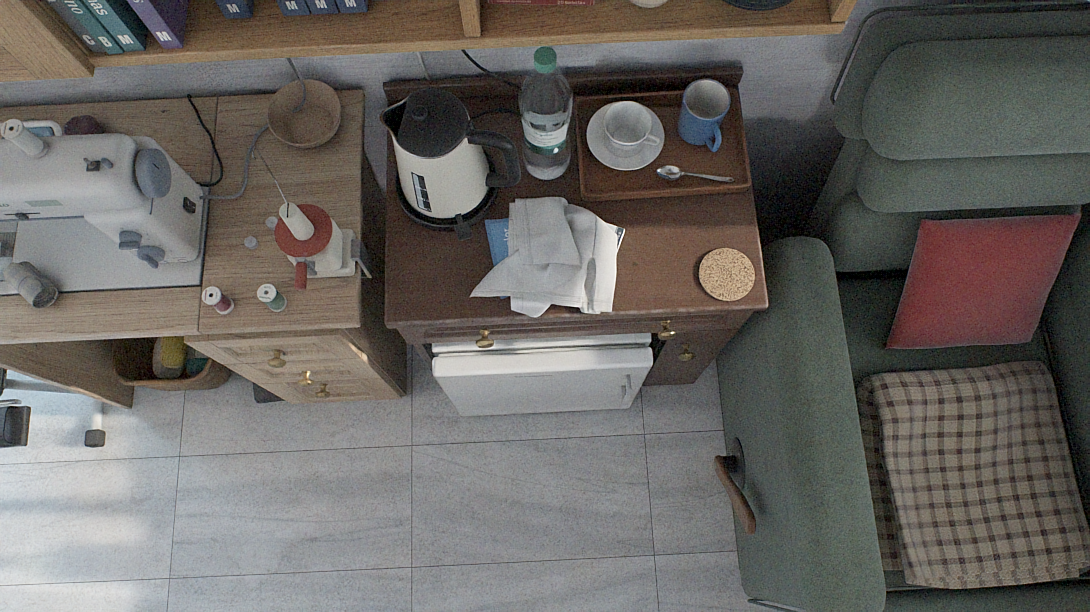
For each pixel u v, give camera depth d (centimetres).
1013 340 154.3
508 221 136.1
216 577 190.8
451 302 133.1
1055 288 158.8
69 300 131.4
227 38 97.0
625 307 132.7
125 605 189.0
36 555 192.4
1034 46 113.8
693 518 194.4
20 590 190.0
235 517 194.9
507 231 135.3
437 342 148.7
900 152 121.8
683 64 143.2
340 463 198.7
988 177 131.4
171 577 190.8
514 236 134.5
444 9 98.0
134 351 197.8
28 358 162.4
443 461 198.7
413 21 97.5
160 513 195.3
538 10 97.9
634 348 154.5
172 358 192.8
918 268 144.6
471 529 193.8
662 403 202.7
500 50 136.6
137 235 118.8
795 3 98.0
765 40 137.4
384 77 142.6
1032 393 150.7
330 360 156.8
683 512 194.8
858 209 145.4
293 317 130.4
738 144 140.6
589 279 132.2
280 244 121.8
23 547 193.0
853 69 125.7
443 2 98.3
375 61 137.8
